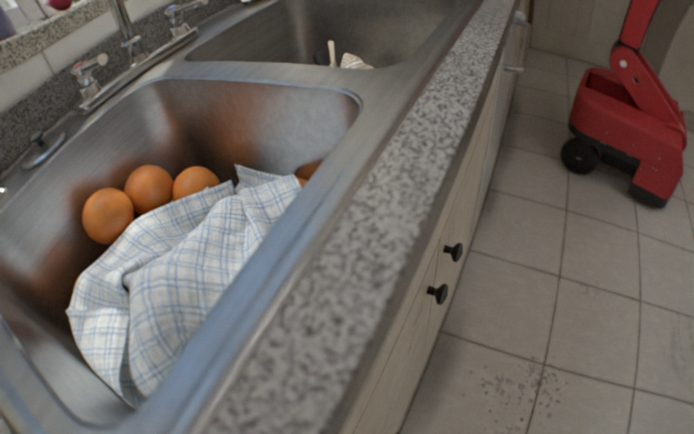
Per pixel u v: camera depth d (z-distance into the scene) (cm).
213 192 48.0
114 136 45.2
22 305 31.0
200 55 54.8
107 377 30.4
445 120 30.4
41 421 15.6
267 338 19.1
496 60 41.2
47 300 38.6
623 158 127.0
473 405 95.6
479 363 103.7
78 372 26.5
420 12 62.5
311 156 44.5
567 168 152.0
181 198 47.0
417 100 33.0
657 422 78.3
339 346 18.4
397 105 32.0
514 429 88.9
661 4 161.7
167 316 29.7
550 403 91.7
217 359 18.1
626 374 91.3
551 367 98.8
